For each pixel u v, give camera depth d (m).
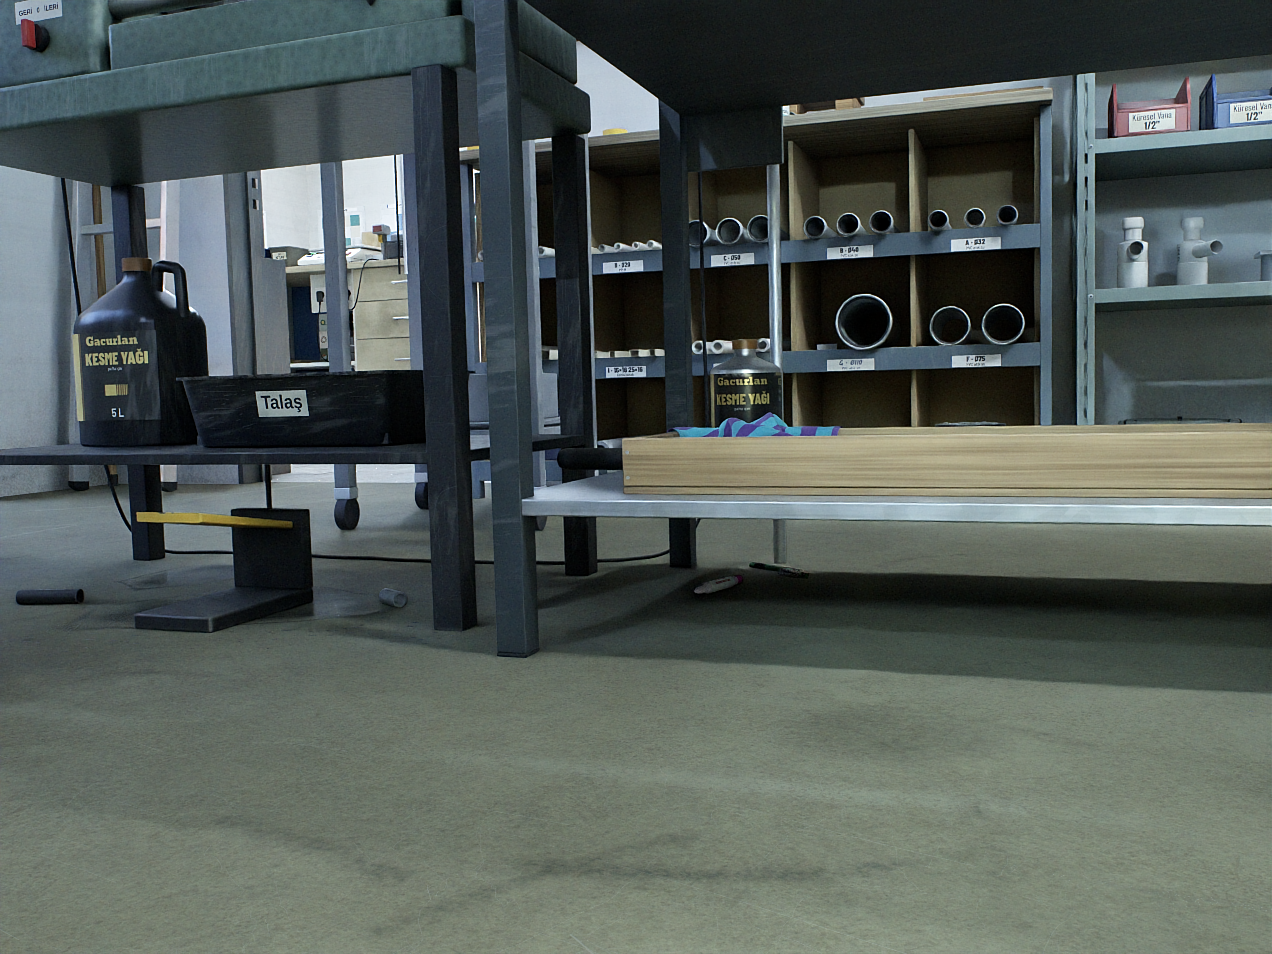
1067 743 0.871
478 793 0.798
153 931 0.601
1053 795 0.763
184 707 1.040
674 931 0.588
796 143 2.783
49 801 0.802
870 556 1.829
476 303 2.965
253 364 3.761
